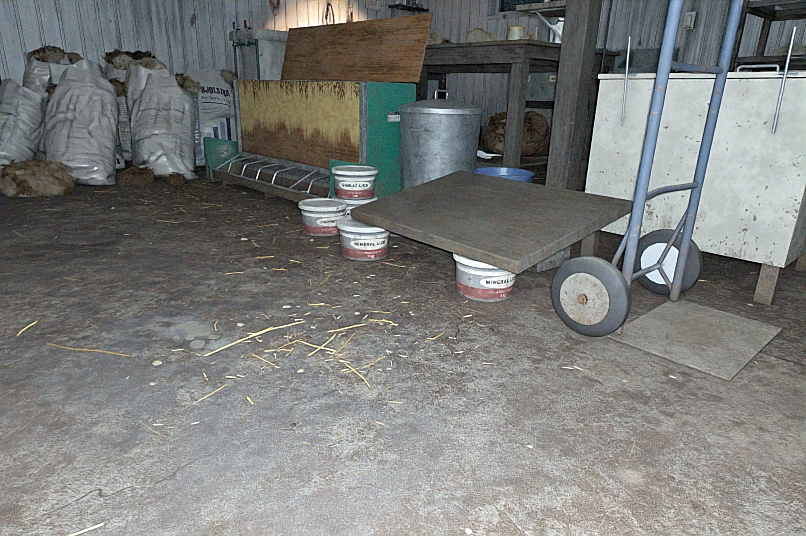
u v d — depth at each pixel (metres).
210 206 2.648
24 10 3.679
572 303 1.326
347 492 0.793
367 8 5.520
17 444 0.882
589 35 1.865
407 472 0.839
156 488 0.793
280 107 2.992
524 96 2.741
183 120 3.425
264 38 4.265
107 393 1.029
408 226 1.700
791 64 3.656
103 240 2.019
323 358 1.184
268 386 1.067
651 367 1.194
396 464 0.856
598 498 0.799
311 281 1.658
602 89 1.801
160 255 1.864
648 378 1.146
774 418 1.020
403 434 0.931
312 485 0.805
